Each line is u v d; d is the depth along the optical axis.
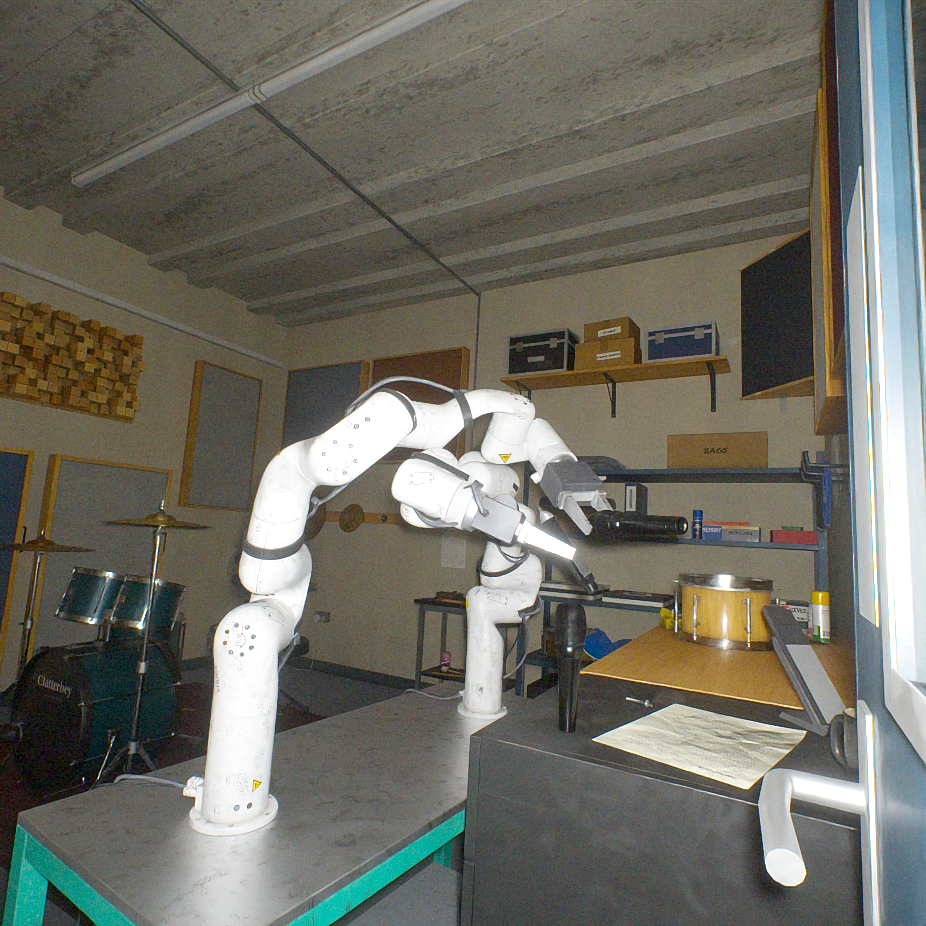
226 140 2.963
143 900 0.650
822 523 1.944
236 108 2.540
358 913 1.756
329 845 0.785
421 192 3.201
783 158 2.869
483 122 2.735
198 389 4.557
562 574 3.830
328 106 2.624
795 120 2.521
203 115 2.615
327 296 4.697
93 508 3.712
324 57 2.250
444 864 1.616
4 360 3.428
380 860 0.774
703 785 0.676
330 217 3.509
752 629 1.644
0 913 1.670
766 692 1.149
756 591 1.652
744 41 2.225
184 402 4.545
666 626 1.977
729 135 2.634
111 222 3.710
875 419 0.317
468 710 1.400
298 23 2.254
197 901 0.653
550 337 3.795
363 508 4.745
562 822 0.735
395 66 2.435
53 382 3.631
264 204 3.533
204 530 4.686
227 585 4.872
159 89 2.638
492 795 0.786
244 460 4.934
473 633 1.424
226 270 4.339
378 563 4.591
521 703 1.520
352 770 1.035
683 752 0.781
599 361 3.605
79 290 3.828
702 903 0.647
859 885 0.582
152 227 3.884
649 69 2.379
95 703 2.350
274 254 4.088
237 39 2.344
